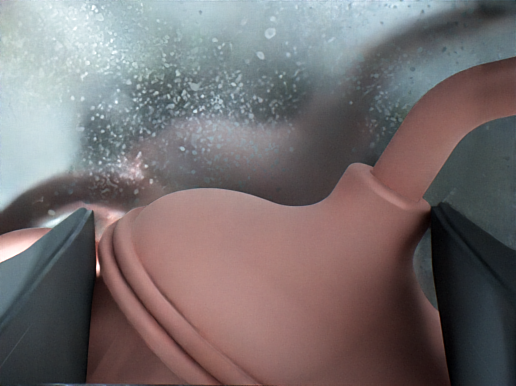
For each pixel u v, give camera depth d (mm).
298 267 191
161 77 247
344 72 242
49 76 250
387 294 193
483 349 164
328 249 195
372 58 241
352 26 241
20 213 254
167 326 182
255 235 197
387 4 240
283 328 179
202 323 181
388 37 241
